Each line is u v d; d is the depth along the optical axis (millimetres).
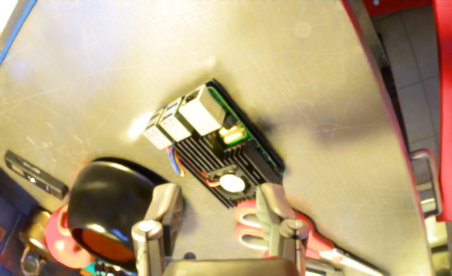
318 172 223
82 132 258
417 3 832
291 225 116
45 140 285
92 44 186
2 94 249
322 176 225
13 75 225
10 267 443
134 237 111
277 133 205
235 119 195
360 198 232
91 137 260
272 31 154
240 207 264
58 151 293
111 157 274
